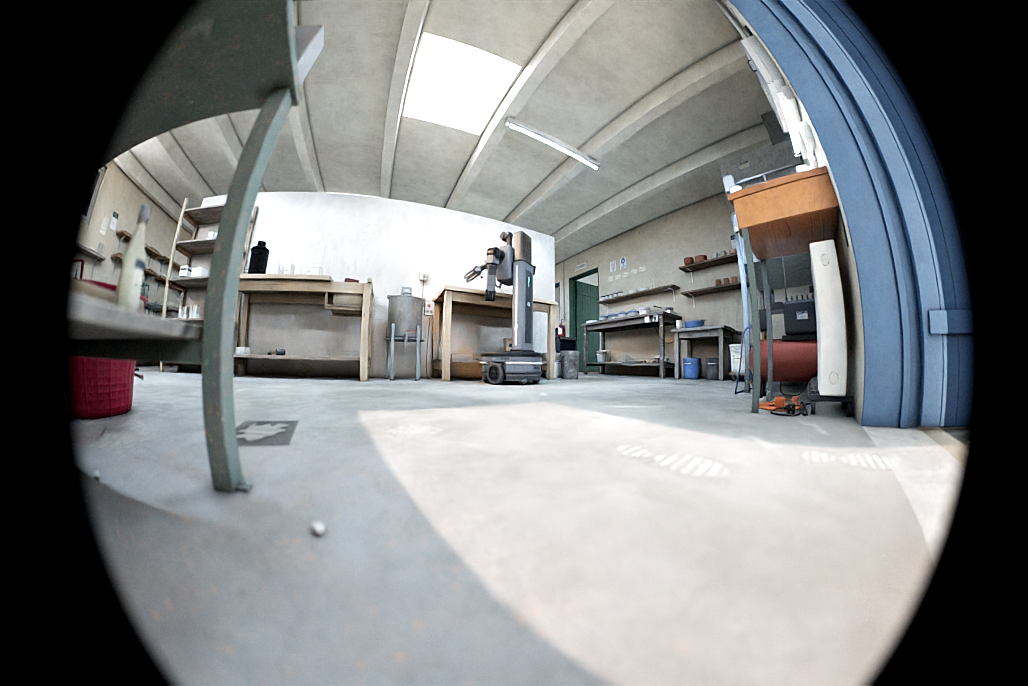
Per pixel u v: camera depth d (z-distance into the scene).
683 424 0.741
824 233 0.586
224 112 0.165
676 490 0.335
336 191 3.125
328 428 0.601
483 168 3.137
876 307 0.301
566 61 1.568
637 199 3.285
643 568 0.192
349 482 0.337
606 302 5.056
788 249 0.831
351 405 0.967
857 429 0.338
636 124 1.985
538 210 4.217
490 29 1.271
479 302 2.744
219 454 0.195
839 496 0.167
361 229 2.661
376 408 0.953
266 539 0.161
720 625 0.106
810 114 0.355
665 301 3.994
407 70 1.415
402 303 2.467
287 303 2.245
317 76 1.265
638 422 0.800
